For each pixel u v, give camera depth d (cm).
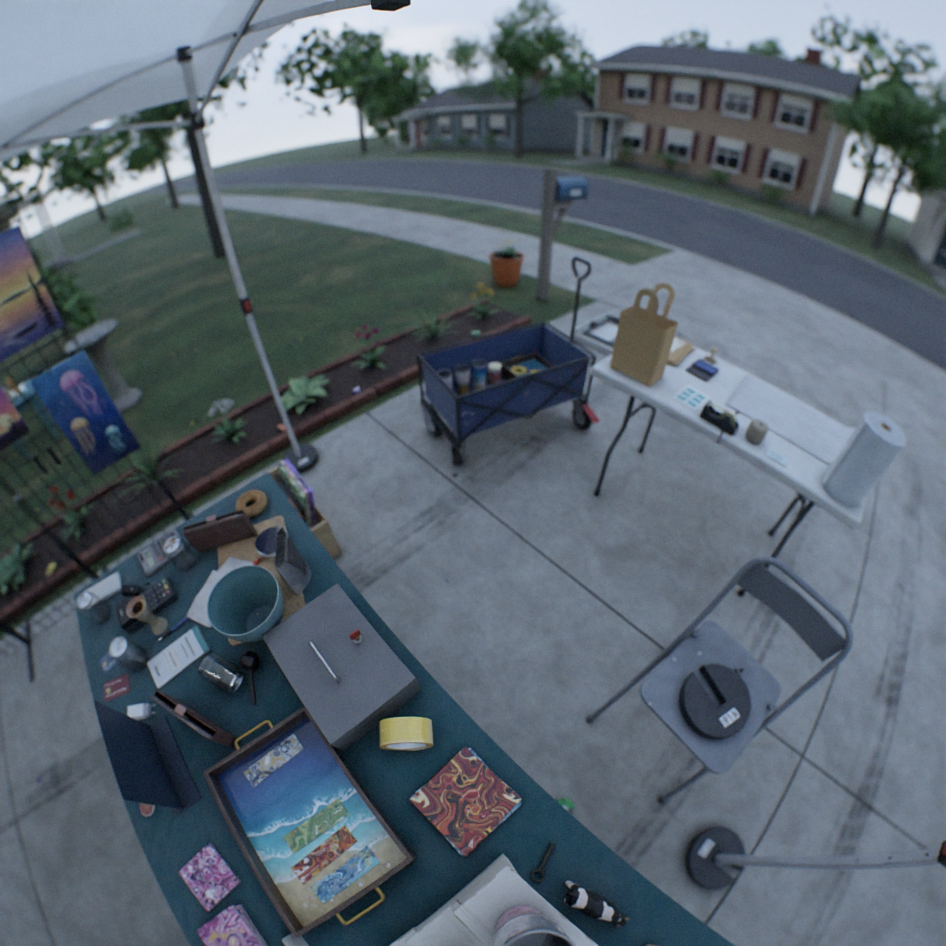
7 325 92.5
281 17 51.2
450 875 55.6
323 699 72.0
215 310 430.6
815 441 134.2
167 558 103.1
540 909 37.2
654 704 101.1
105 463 145.4
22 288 91.2
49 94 69.7
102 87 79.4
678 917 45.9
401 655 87.6
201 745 70.2
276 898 48.2
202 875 50.5
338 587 90.0
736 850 93.4
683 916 45.9
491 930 35.4
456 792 65.7
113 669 79.8
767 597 101.0
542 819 62.6
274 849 56.5
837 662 80.4
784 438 136.3
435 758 71.7
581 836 59.6
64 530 189.9
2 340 93.2
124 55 77.2
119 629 87.8
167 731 70.9
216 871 51.6
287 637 81.1
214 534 102.7
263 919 46.9
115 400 288.2
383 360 312.6
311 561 105.3
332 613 85.4
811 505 132.3
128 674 79.4
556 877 54.5
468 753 71.1
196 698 77.6
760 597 103.1
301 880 52.7
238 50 74.9
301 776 67.3
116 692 75.6
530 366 251.6
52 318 104.4
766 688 99.3
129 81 86.5
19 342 98.4
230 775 65.8
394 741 65.8
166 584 95.7
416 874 55.7
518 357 255.4
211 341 369.1
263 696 79.5
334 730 67.8
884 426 97.1
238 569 89.5
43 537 192.5
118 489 221.9
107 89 81.3
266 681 82.0
